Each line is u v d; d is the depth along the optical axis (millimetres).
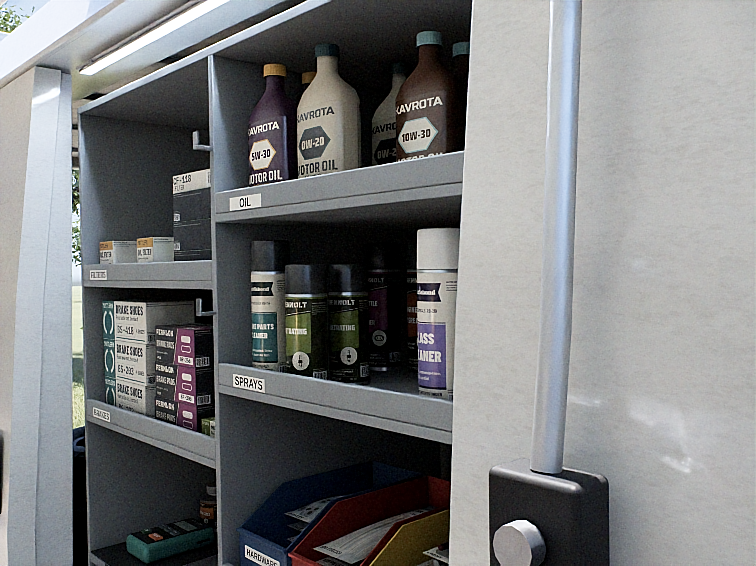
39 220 1589
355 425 1409
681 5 506
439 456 1568
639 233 517
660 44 516
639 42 528
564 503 473
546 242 512
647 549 502
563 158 508
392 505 1251
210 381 1356
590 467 536
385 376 1268
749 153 465
